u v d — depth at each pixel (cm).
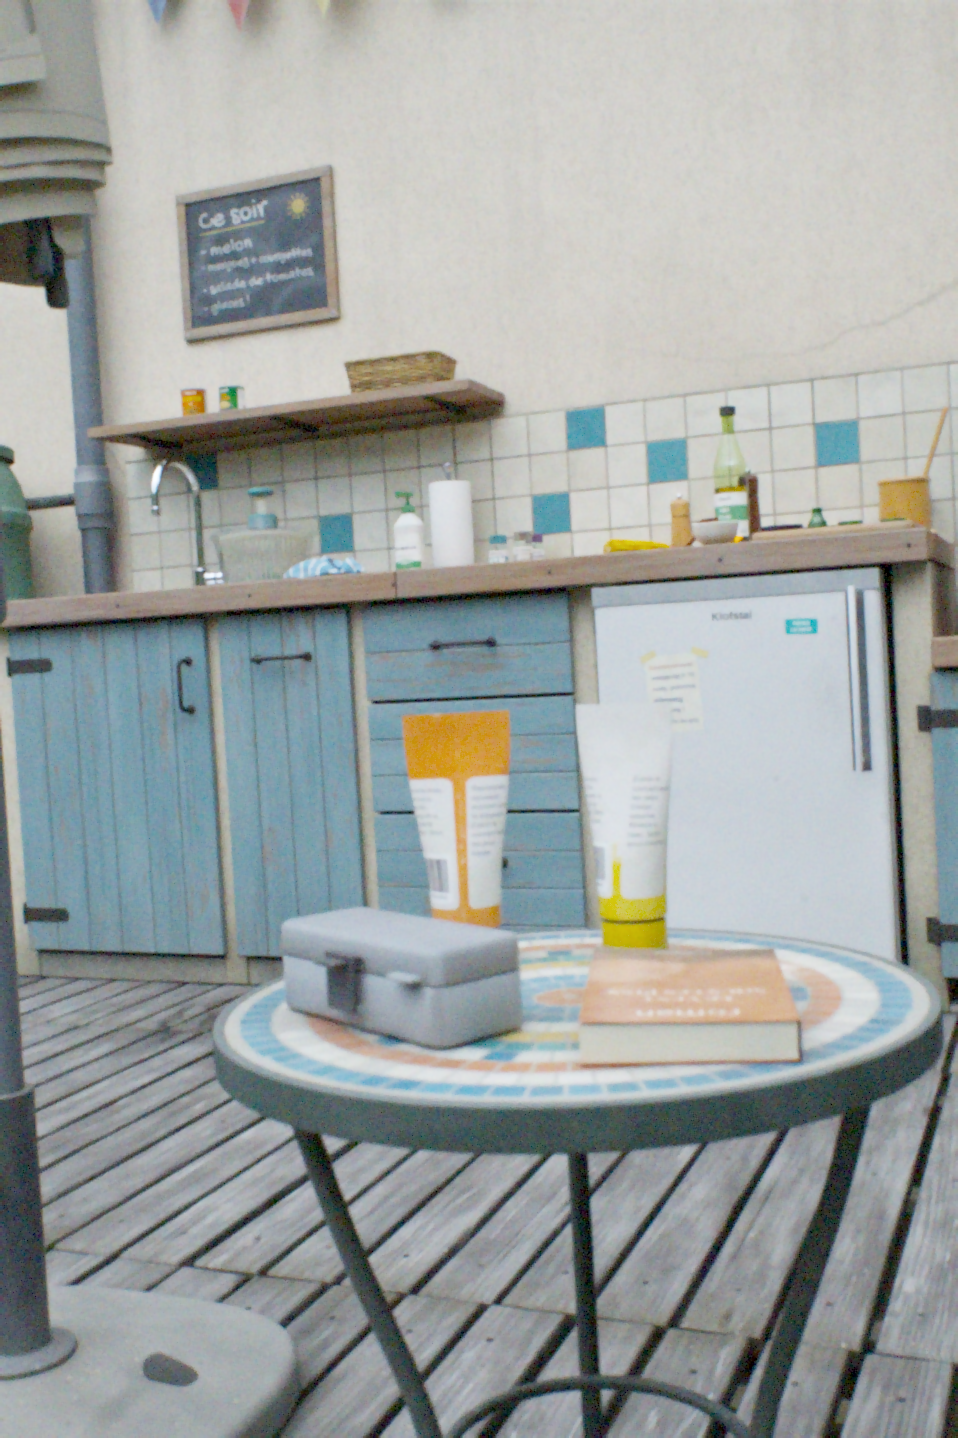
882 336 328.4
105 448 408.7
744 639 278.1
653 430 346.5
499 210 361.0
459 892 99.2
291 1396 139.5
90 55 132.2
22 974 354.5
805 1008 84.9
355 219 375.9
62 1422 126.2
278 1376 138.1
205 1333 143.7
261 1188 201.6
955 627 320.9
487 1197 193.3
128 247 402.2
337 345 379.8
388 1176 203.3
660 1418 136.0
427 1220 186.7
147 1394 131.6
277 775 322.2
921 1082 232.5
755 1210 183.9
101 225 405.1
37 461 417.7
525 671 298.8
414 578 302.8
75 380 398.1
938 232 322.7
